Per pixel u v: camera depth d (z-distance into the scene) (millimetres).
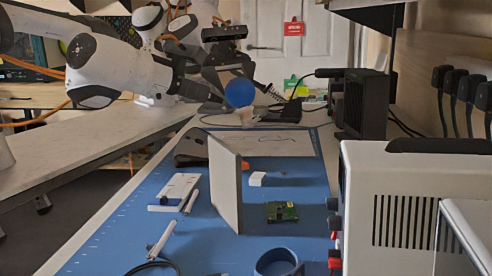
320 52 3068
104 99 835
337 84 1377
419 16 1364
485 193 459
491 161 480
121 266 580
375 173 470
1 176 1006
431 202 469
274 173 898
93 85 802
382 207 479
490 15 892
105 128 1417
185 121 1598
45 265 596
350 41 3066
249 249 608
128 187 853
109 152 1207
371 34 2165
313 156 999
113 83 795
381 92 963
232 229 666
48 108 2977
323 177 869
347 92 1095
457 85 782
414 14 1419
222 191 688
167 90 860
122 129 1399
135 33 3339
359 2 617
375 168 470
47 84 2955
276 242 625
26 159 1122
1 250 2438
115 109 1715
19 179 983
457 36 943
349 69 1078
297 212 718
